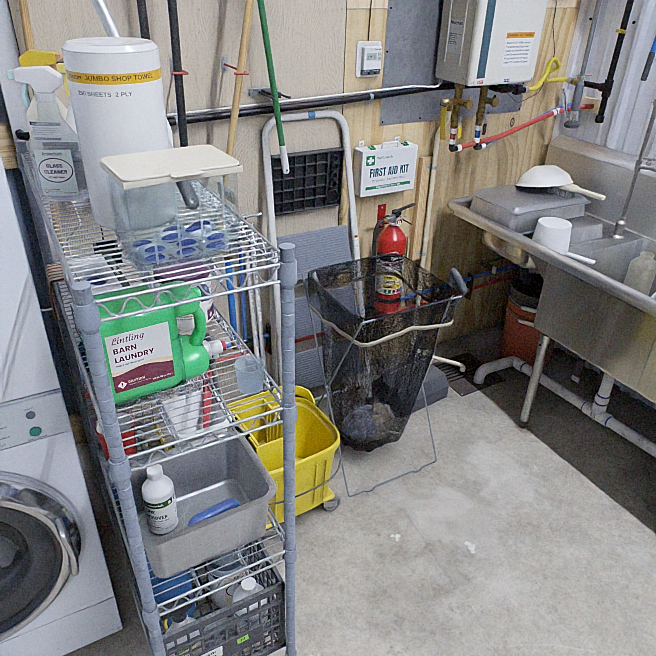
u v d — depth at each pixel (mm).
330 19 2209
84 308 867
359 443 2575
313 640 1883
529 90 2664
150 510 1378
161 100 1051
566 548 2209
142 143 1038
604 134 2819
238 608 1459
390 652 1857
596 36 2726
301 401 2327
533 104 2896
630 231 2695
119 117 1001
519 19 2319
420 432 2738
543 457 2619
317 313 2234
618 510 2372
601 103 2705
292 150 2385
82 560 1658
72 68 973
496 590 2052
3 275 1201
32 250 2194
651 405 2937
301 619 1942
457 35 2350
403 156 2573
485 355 3299
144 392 1180
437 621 1949
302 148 2402
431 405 2909
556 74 2877
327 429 2213
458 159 2828
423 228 2886
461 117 2511
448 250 3083
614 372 2236
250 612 1502
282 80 2229
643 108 2623
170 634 1383
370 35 2316
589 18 2742
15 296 1232
